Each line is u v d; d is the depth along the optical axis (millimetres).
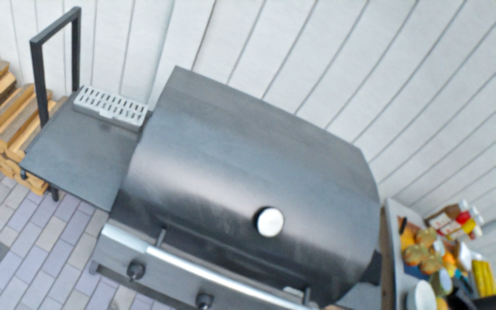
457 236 465
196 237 535
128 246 616
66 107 901
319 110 812
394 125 637
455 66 373
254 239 484
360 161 524
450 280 366
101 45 1149
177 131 565
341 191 456
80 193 702
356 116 728
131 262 644
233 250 507
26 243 1426
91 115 873
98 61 1221
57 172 740
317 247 436
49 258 1378
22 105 1441
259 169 507
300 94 822
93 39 1151
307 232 446
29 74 1534
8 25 1331
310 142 552
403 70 521
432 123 518
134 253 619
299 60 748
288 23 694
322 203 452
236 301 547
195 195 525
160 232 549
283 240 463
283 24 706
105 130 843
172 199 540
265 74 855
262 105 653
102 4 1002
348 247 410
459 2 282
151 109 1196
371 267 503
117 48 1119
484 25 248
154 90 1113
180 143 552
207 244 529
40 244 1426
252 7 728
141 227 592
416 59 470
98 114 855
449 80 409
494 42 241
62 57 1313
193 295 606
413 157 634
